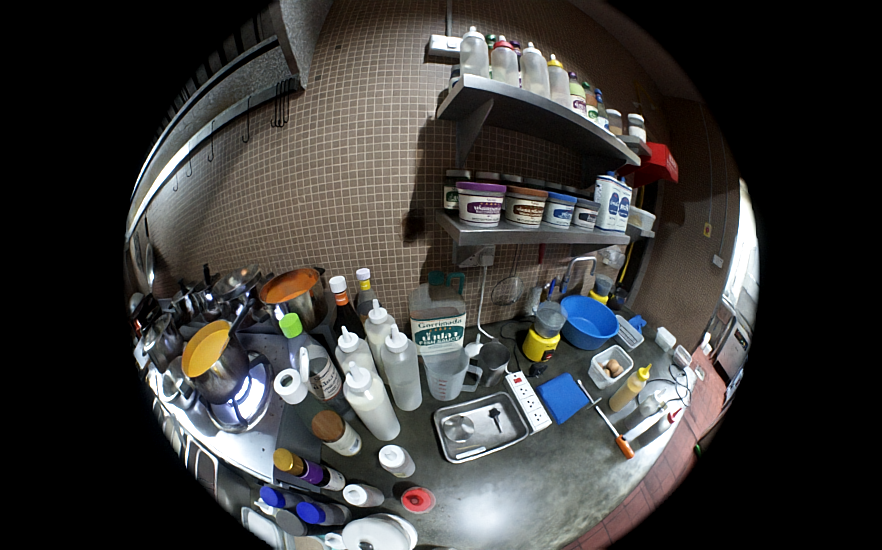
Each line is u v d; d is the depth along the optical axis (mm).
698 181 409
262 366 301
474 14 239
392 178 500
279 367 322
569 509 140
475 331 772
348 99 362
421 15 231
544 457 309
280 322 273
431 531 155
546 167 567
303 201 463
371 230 553
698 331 537
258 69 155
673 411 152
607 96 428
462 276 568
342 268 582
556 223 434
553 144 530
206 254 394
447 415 451
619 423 314
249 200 399
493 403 482
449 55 334
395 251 598
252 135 307
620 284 823
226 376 175
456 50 310
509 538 114
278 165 389
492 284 733
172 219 231
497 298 771
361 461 311
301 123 355
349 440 288
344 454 290
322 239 527
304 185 443
